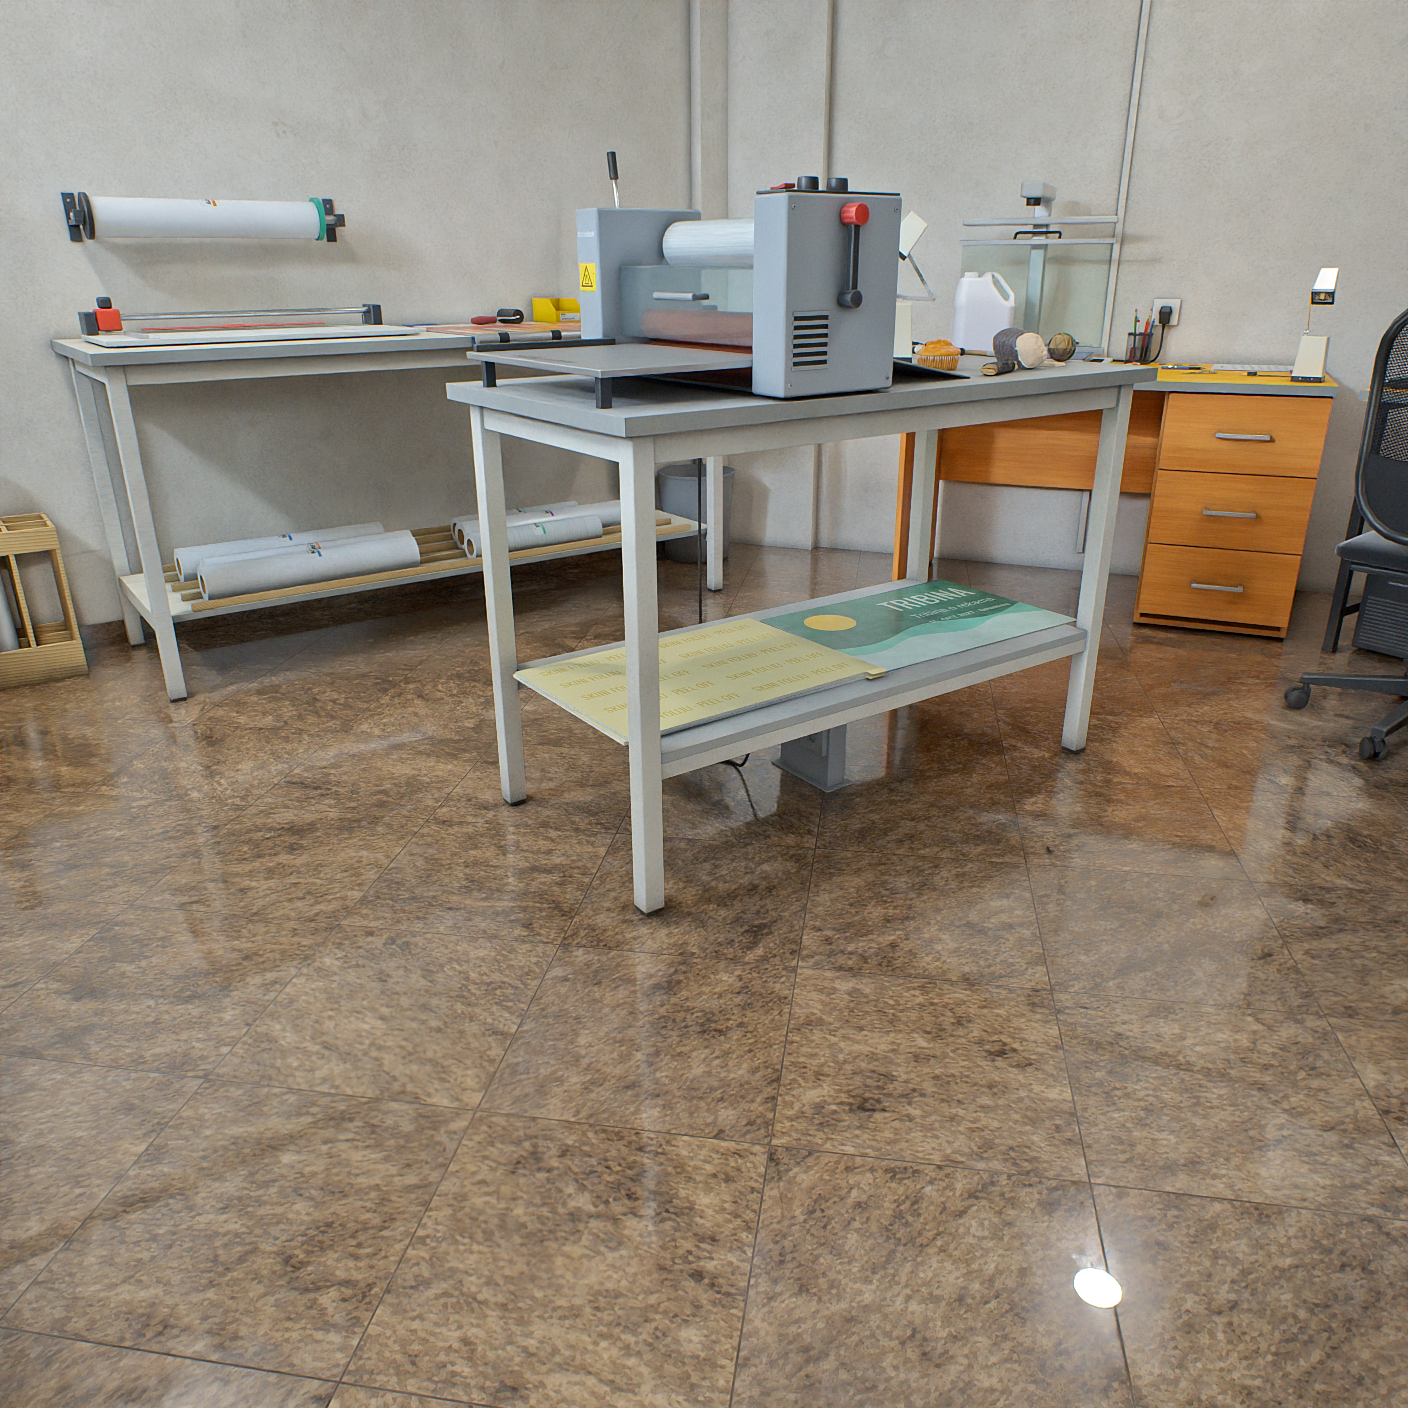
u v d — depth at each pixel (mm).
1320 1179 1385
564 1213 1344
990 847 2174
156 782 2474
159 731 2745
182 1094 1541
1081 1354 1166
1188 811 2309
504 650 2226
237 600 2986
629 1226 1325
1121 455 2337
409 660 3225
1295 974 1781
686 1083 1555
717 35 3864
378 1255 1288
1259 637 3365
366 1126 1482
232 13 3076
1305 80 3347
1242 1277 1252
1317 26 3292
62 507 3200
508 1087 1550
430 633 3459
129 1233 1320
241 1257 1287
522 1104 1518
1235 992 1739
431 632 3469
